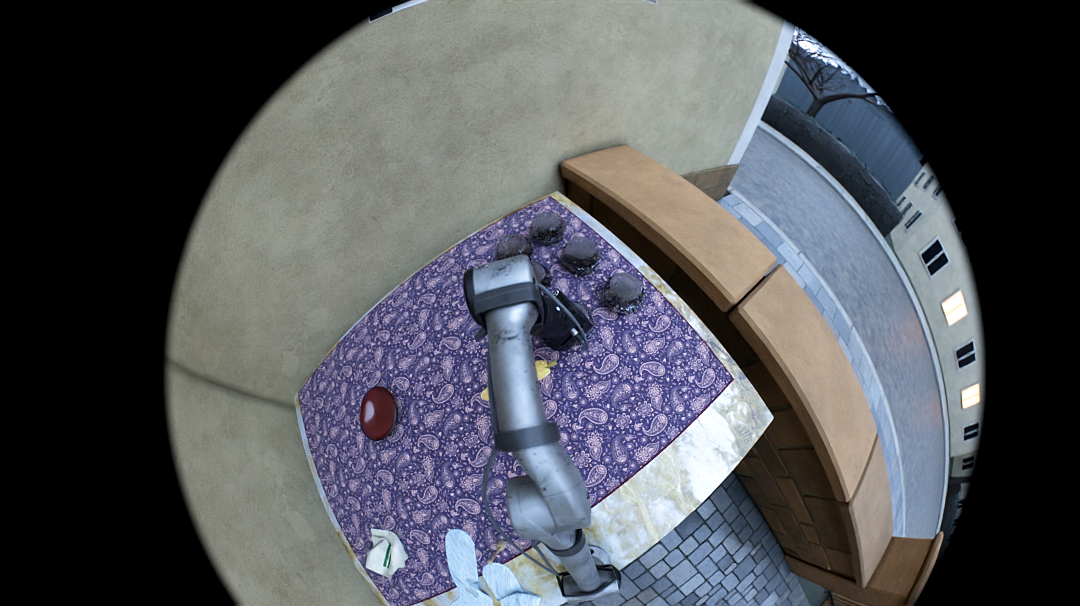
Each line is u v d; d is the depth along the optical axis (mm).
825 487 545
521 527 192
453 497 523
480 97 362
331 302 566
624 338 631
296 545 316
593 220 746
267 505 287
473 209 721
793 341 542
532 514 194
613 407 585
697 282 645
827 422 479
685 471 544
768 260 619
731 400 589
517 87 381
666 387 598
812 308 577
